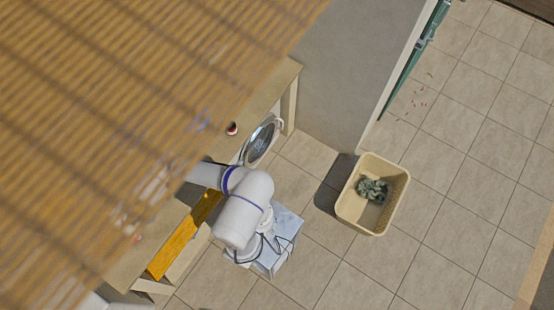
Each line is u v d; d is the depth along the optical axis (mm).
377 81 2071
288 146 3101
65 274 553
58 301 540
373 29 1783
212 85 693
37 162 602
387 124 3196
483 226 2854
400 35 1716
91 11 708
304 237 2803
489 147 3122
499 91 3345
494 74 3418
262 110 2199
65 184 601
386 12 1658
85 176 605
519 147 3126
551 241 2815
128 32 700
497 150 3112
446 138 3150
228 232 1187
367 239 2803
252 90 692
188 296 2627
